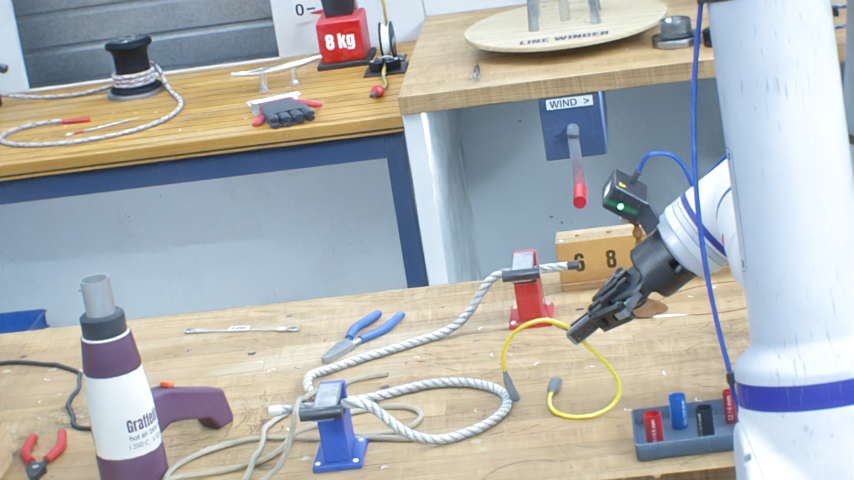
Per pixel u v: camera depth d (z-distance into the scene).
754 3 2.051
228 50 5.252
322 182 5.112
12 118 4.852
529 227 5.132
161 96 4.837
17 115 4.873
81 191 4.508
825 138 2.066
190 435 2.817
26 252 5.227
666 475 2.496
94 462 2.777
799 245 2.070
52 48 5.291
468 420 2.730
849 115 2.356
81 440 2.856
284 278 5.195
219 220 5.162
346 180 5.106
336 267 5.176
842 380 2.063
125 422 2.653
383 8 4.839
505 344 2.737
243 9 5.218
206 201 5.150
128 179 4.492
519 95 4.282
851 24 2.248
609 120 5.035
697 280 3.095
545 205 5.112
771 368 2.084
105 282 2.629
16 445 2.872
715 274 3.105
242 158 4.457
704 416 2.540
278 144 4.405
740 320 2.920
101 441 2.670
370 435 2.710
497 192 5.111
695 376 2.756
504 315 3.075
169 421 2.738
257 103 4.571
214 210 5.155
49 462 2.792
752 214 2.090
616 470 2.521
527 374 2.848
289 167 4.455
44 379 3.101
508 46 4.390
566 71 4.296
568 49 4.472
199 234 5.177
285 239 5.164
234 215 5.155
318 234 5.153
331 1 4.832
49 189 4.512
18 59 5.077
